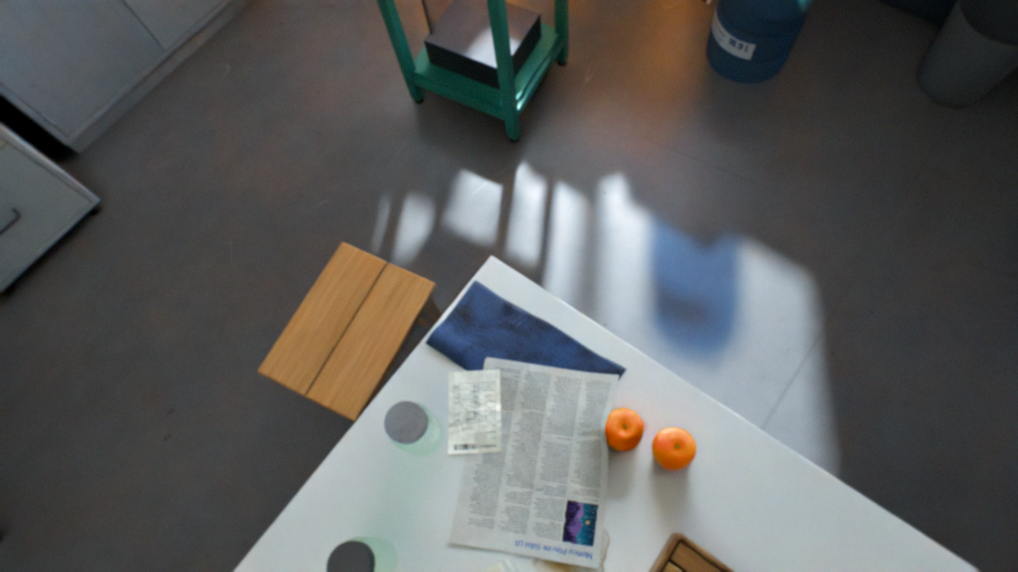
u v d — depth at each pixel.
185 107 2.193
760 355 1.733
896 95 2.034
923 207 1.875
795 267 1.826
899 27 2.139
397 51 1.910
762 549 0.881
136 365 1.834
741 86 2.085
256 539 1.628
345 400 1.296
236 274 1.929
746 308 1.788
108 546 1.644
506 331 1.025
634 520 0.905
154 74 2.211
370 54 2.235
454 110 2.118
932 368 1.691
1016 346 1.700
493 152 2.044
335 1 2.345
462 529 0.914
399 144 2.078
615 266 1.862
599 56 2.170
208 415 1.763
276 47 2.275
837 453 1.622
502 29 1.590
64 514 1.682
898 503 1.568
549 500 0.922
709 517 0.901
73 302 1.926
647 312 1.801
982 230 1.835
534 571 0.888
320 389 1.308
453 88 1.971
